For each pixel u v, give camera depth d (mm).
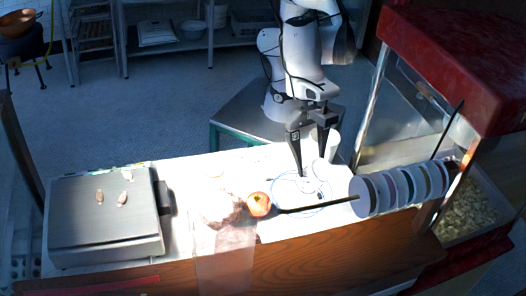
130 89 3078
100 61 3384
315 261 807
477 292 1948
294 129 925
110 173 1017
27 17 2833
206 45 3280
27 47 2700
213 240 1013
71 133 2603
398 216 922
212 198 998
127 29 3434
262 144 1585
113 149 2532
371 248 844
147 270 742
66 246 823
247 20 3757
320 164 978
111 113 2820
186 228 1031
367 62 3825
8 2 2886
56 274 857
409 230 892
